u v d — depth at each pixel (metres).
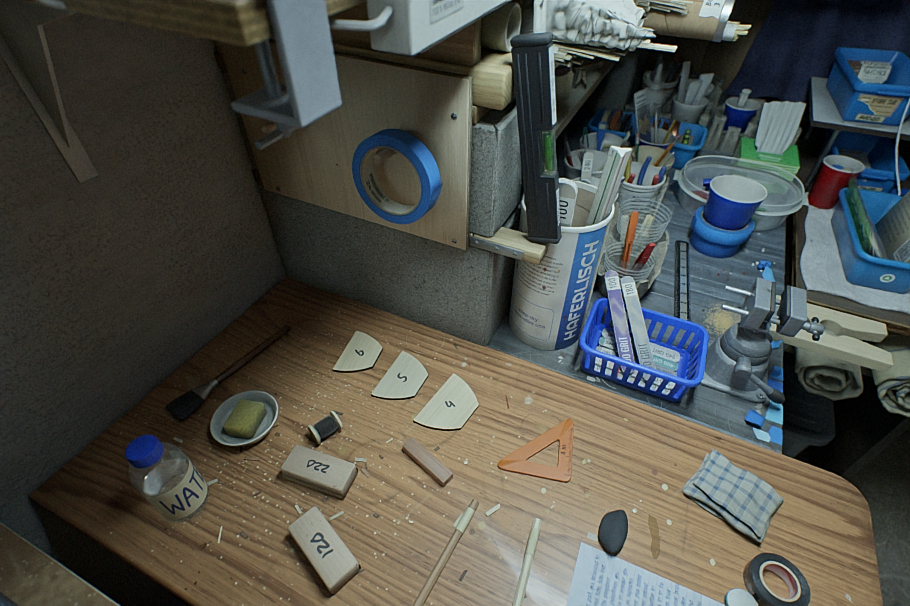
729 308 0.648
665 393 0.695
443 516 0.572
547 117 0.506
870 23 1.226
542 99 0.496
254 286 0.826
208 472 0.610
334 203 0.688
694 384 0.645
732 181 0.920
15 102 0.470
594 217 0.630
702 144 1.137
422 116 0.537
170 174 0.629
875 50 1.182
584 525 0.565
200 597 0.512
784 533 0.562
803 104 1.078
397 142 0.515
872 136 1.277
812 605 0.511
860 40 1.254
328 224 0.741
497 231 0.631
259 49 0.285
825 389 0.947
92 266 0.578
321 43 0.280
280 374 0.721
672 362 0.731
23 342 0.539
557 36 0.561
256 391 0.671
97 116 0.535
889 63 1.164
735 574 0.530
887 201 1.059
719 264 0.923
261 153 0.691
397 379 0.709
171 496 0.525
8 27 0.434
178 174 0.639
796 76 1.321
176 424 0.660
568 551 0.545
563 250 0.632
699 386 0.718
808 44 1.271
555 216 0.575
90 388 0.623
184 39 0.594
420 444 0.626
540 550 0.545
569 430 0.651
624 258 0.844
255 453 0.629
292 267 0.857
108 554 0.731
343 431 0.652
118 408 0.668
